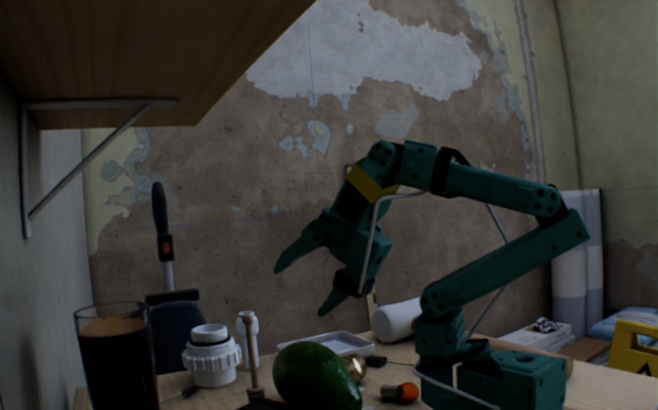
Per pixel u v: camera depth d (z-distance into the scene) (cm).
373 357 58.2
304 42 188.7
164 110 50.8
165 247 108.1
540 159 267.4
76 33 26.4
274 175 180.6
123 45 29.9
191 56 34.4
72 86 37.0
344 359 51.7
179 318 102.8
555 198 29.8
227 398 49.7
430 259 219.1
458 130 231.5
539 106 269.8
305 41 188.9
